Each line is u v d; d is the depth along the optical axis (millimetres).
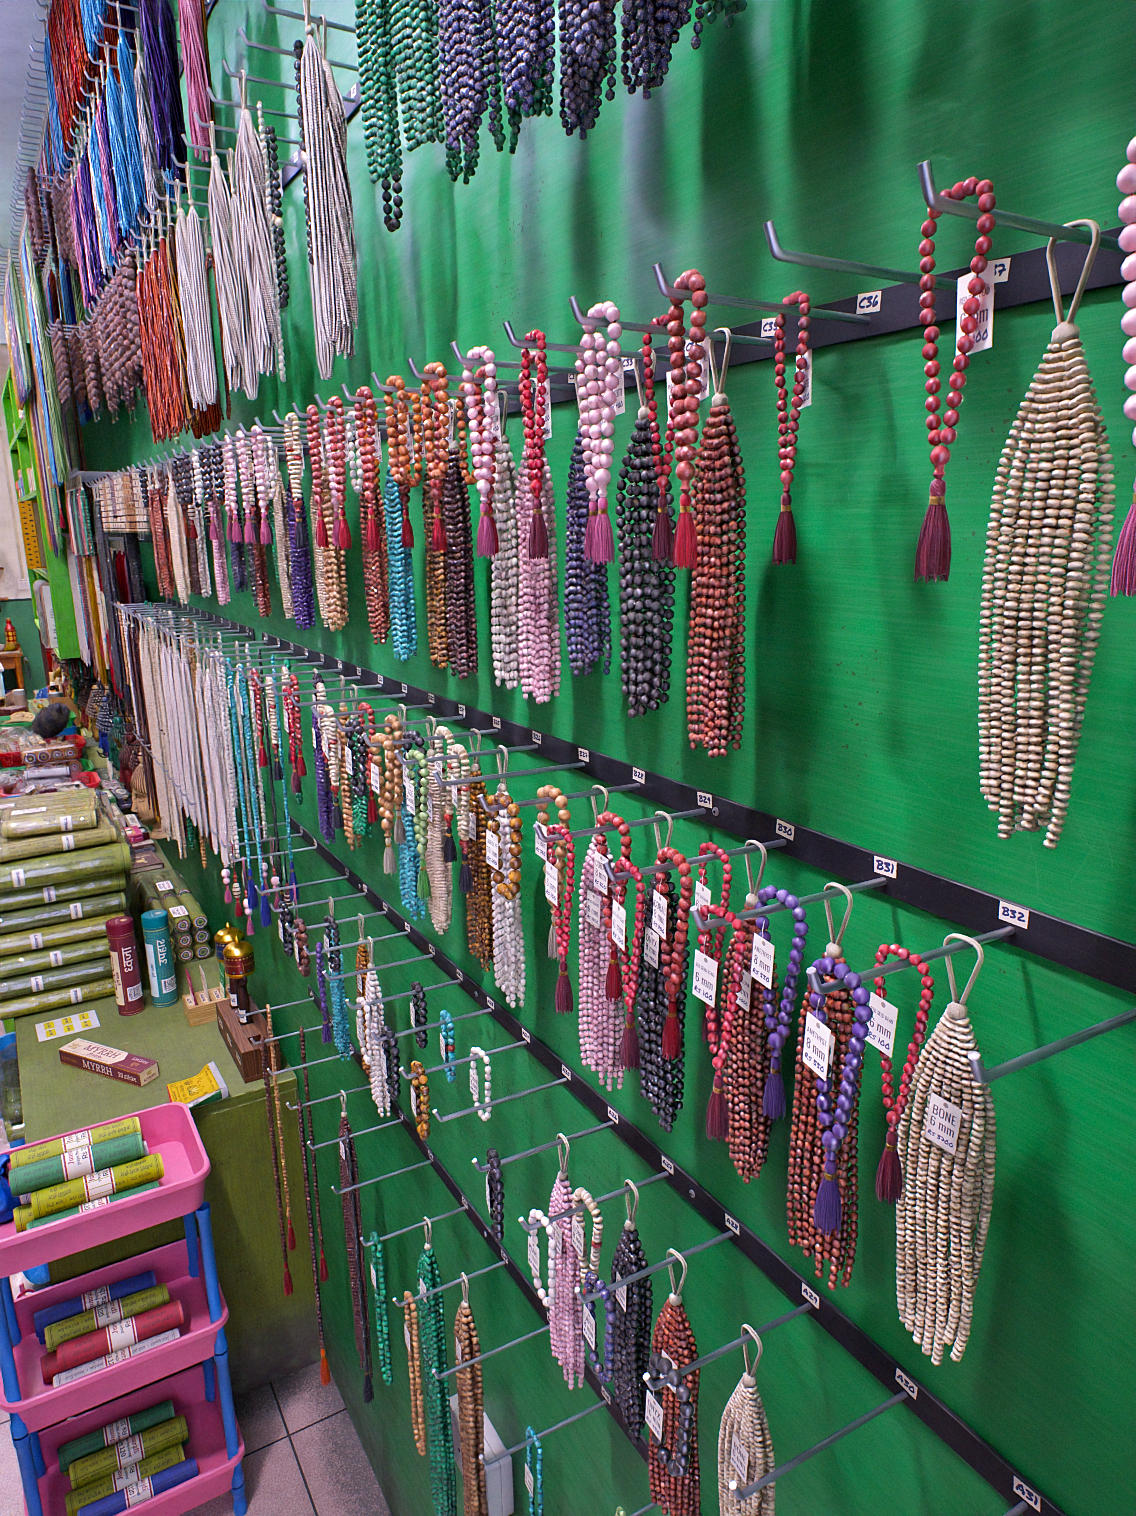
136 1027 2240
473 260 890
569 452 795
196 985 2437
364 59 722
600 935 767
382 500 1167
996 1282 537
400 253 1025
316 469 965
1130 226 287
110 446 3170
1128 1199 463
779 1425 731
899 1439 621
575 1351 900
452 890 1058
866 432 533
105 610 2995
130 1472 1824
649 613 650
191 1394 2010
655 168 654
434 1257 1230
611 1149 898
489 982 1090
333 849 1561
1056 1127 491
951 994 537
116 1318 1762
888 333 510
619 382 521
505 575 845
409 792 861
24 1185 1609
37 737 4518
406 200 995
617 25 668
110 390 2111
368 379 1152
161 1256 1923
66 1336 1723
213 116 1378
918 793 537
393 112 715
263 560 1537
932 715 522
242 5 1365
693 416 463
